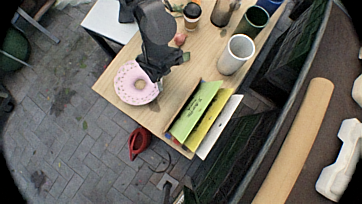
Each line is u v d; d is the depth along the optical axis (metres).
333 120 0.544
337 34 0.612
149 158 1.326
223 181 0.760
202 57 0.636
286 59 0.964
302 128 0.466
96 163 1.306
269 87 1.254
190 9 0.554
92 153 1.321
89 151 1.327
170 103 0.601
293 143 0.461
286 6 1.622
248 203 0.491
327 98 0.475
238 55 0.588
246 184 0.500
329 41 0.603
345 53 0.596
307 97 0.506
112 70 0.619
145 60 0.369
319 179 0.497
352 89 0.568
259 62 1.495
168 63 0.366
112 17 0.708
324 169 0.503
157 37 0.283
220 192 0.712
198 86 0.589
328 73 0.576
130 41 0.642
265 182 0.464
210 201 0.743
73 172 1.287
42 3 1.209
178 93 0.609
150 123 0.587
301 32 0.937
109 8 0.717
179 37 0.599
